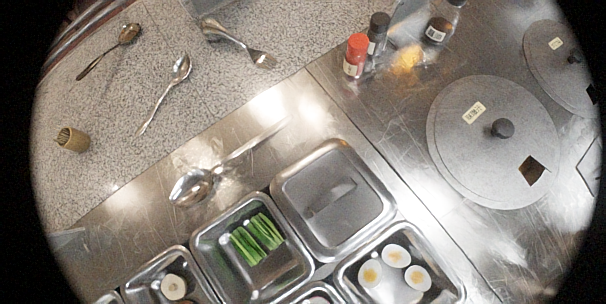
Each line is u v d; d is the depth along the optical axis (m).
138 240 0.404
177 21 0.532
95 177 0.441
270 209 0.404
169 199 0.421
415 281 0.400
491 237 0.374
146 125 0.460
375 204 0.400
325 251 0.380
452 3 0.381
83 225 0.416
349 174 0.416
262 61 0.483
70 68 0.523
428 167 0.411
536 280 0.348
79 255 0.400
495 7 0.497
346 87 0.460
